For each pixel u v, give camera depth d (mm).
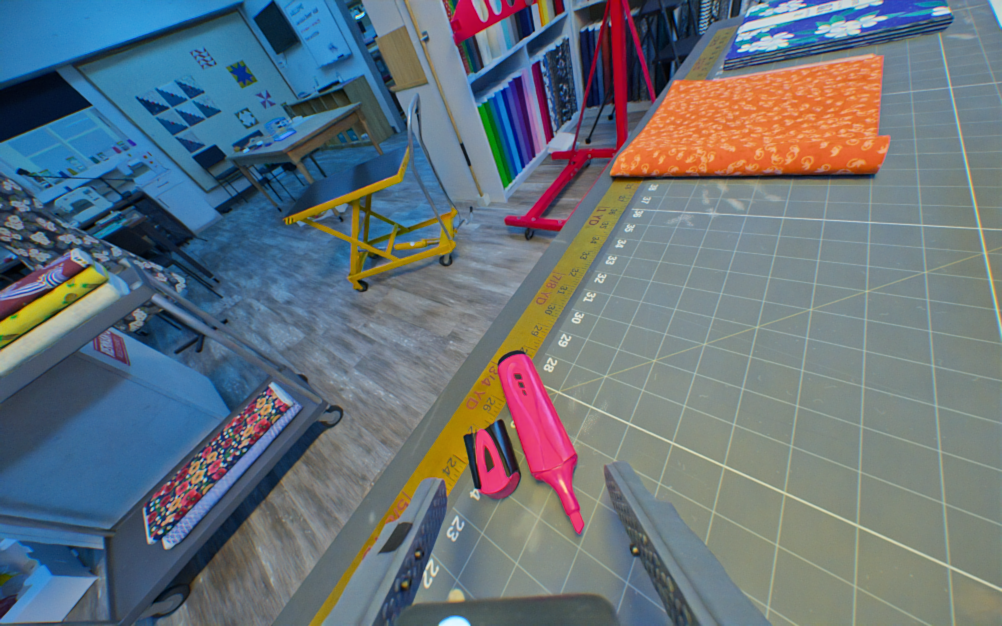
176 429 1391
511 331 286
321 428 1476
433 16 1627
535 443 195
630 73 2360
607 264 303
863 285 213
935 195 240
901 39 398
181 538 1127
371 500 225
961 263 202
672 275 270
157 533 1093
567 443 191
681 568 84
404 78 2028
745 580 143
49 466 1136
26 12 3439
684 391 205
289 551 1143
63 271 794
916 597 126
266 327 2261
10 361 748
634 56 2378
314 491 1271
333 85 4675
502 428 211
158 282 1192
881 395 171
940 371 170
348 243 2768
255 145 3278
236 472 1223
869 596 130
